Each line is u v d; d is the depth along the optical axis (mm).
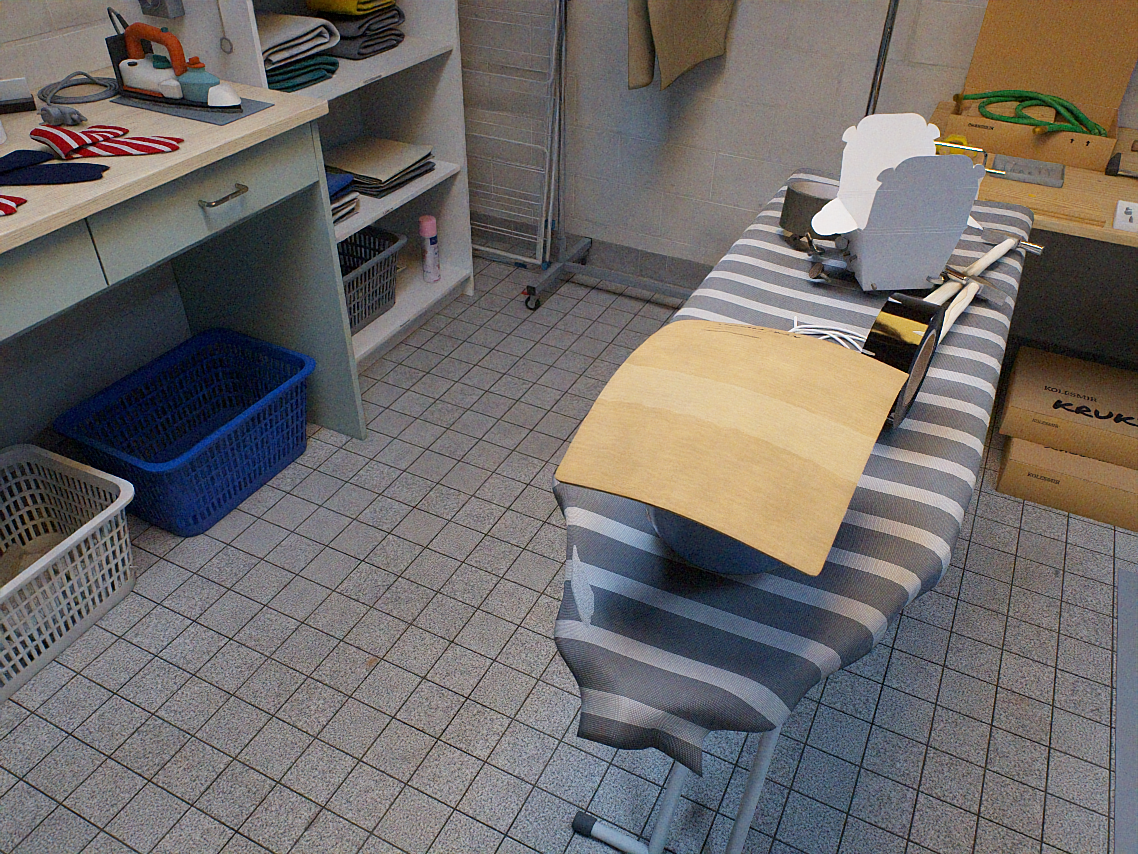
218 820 1538
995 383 1044
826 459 638
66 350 2147
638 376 714
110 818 1536
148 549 2056
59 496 1963
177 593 1950
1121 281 2472
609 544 811
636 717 675
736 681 689
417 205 2937
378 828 1529
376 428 2438
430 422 2466
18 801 1559
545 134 2916
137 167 1537
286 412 2363
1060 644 1871
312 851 1495
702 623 740
